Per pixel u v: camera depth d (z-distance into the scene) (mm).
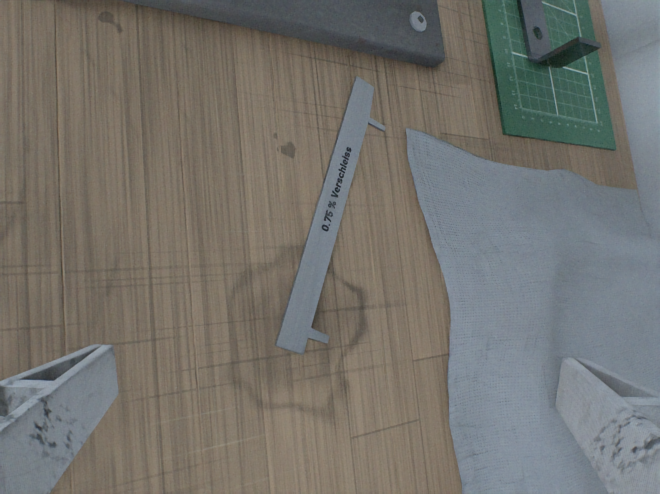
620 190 383
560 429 279
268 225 226
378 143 268
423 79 294
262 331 215
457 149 296
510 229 282
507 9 346
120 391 183
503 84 329
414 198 274
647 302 353
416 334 259
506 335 273
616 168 391
